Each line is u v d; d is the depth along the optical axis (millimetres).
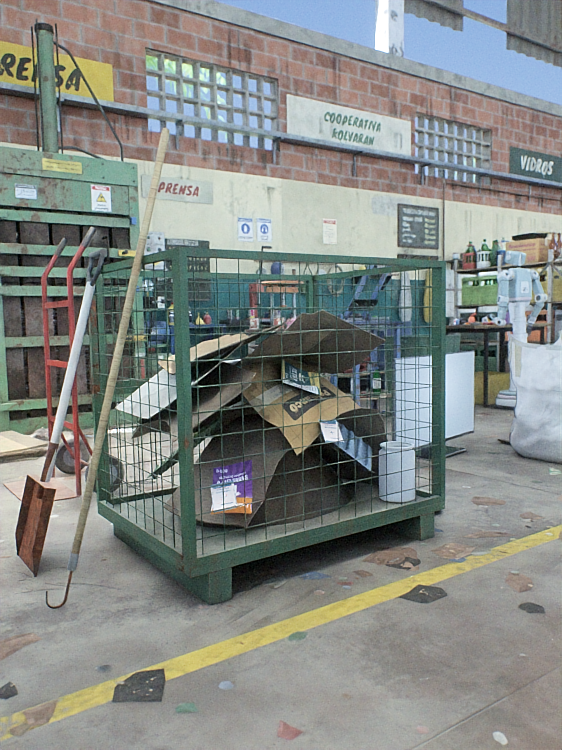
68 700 1436
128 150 6256
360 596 1940
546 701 1394
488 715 1350
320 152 7583
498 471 3465
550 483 3195
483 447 4107
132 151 6280
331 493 2406
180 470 1861
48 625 1797
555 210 10335
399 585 2014
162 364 2413
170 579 2101
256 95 7084
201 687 1476
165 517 2344
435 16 8927
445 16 9066
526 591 1952
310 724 1332
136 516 2204
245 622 1790
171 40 6438
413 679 1490
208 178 6751
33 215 4843
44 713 1384
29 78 5690
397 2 8110
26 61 5667
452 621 1770
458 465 3625
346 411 2472
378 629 1733
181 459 1851
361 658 1587
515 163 9659
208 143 6742
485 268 7326
